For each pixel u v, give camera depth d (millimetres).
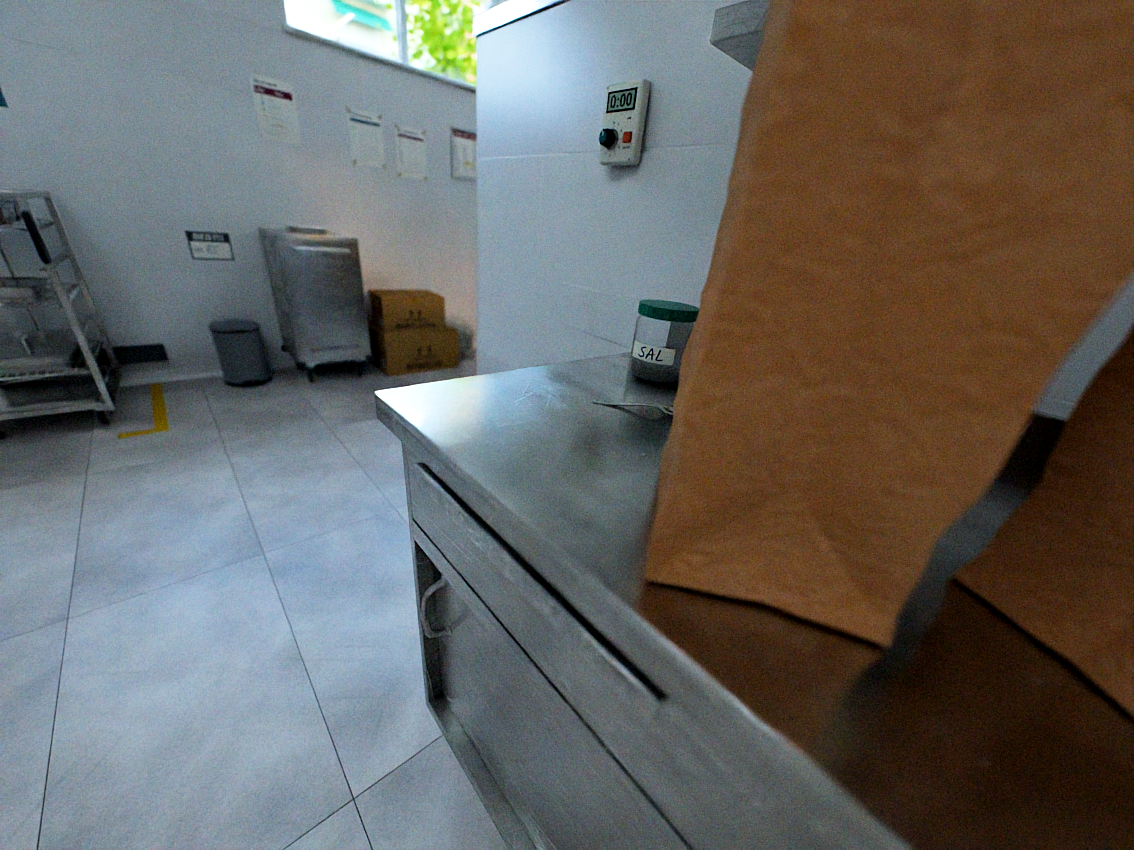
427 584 743
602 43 959
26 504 1537
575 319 1236
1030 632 286
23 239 2062
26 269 2104
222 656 1108
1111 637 259
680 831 339
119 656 1082
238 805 843
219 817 824
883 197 188
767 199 189
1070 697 249
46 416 2099
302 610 1255
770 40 195
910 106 172
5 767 860
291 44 2393
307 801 859
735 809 287
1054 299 178
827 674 246
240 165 2454
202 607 1231
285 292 2458
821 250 196
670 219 939
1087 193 163
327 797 868
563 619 329
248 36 2276
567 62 1041
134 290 2376
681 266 947
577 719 421
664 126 898
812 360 218
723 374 226
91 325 2322
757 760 224
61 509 1532
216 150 2367
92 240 2205
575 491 392
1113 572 259
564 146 1111
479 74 1288
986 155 172
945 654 267
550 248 1242
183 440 2026
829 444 243
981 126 171
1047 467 279
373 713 1020
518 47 1146
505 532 374
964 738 221
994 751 216
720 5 767
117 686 1018
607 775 404
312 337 2643
